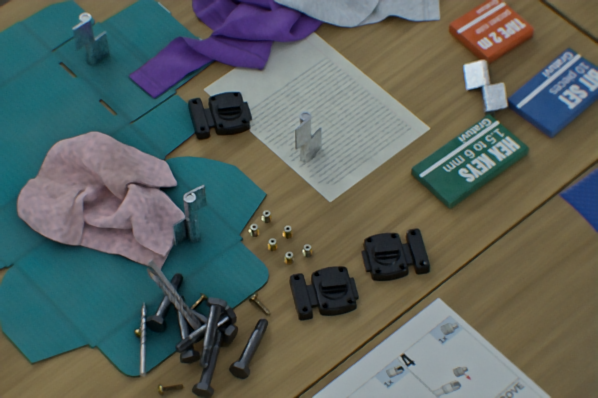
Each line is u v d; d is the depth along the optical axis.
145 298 1.881
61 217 1.914
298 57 2.088
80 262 1.912
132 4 2.146
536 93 2.024
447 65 2.073
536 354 1.826
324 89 2.056
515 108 2.019
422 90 2.051
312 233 1.930
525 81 2.054
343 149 2.000
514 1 2.133
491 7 2.106
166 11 2.137
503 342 1.836
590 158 1.981
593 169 1.972
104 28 2.123
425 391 1.802
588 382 1.803
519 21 2.091
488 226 1.928
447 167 1.963
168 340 1.847
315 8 2.092
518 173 1.972
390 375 1.815
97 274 1.902
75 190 1.939
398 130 2.015
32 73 2.082
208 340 1.807
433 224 1.932
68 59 2.094
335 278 1.874
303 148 1.969
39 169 1.993
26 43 2.112
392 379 1.812
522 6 2.127
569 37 2.094
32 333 1.858
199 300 1.867
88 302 1.880
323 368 1.824
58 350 1.844
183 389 1.814
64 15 2.138
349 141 2.007
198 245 1.921
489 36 2.078
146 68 2.078
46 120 2.037
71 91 2.063
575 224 1.926
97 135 1.968
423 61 2.078
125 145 1.969
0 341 1.857
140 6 2.143
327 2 2.103
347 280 1.875
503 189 1.959
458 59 2.078
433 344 1.837
